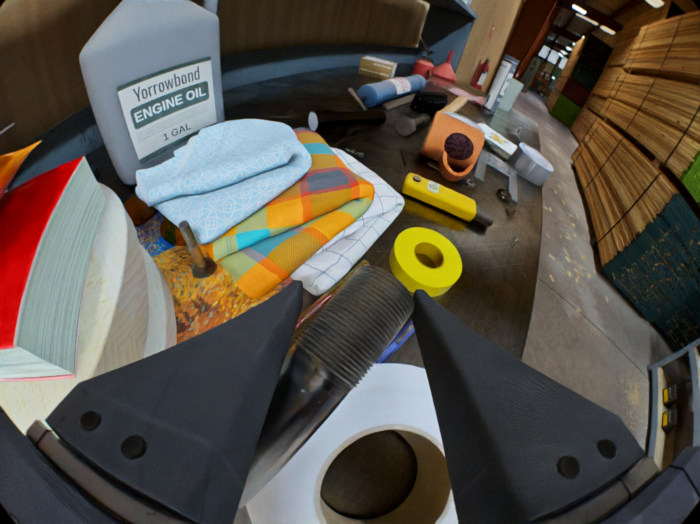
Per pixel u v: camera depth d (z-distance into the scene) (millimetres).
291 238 223
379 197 283
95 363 81
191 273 219
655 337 1397
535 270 307
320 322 82
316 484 99
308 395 68
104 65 140
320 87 581
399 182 362
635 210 1375
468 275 278
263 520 81
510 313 256
